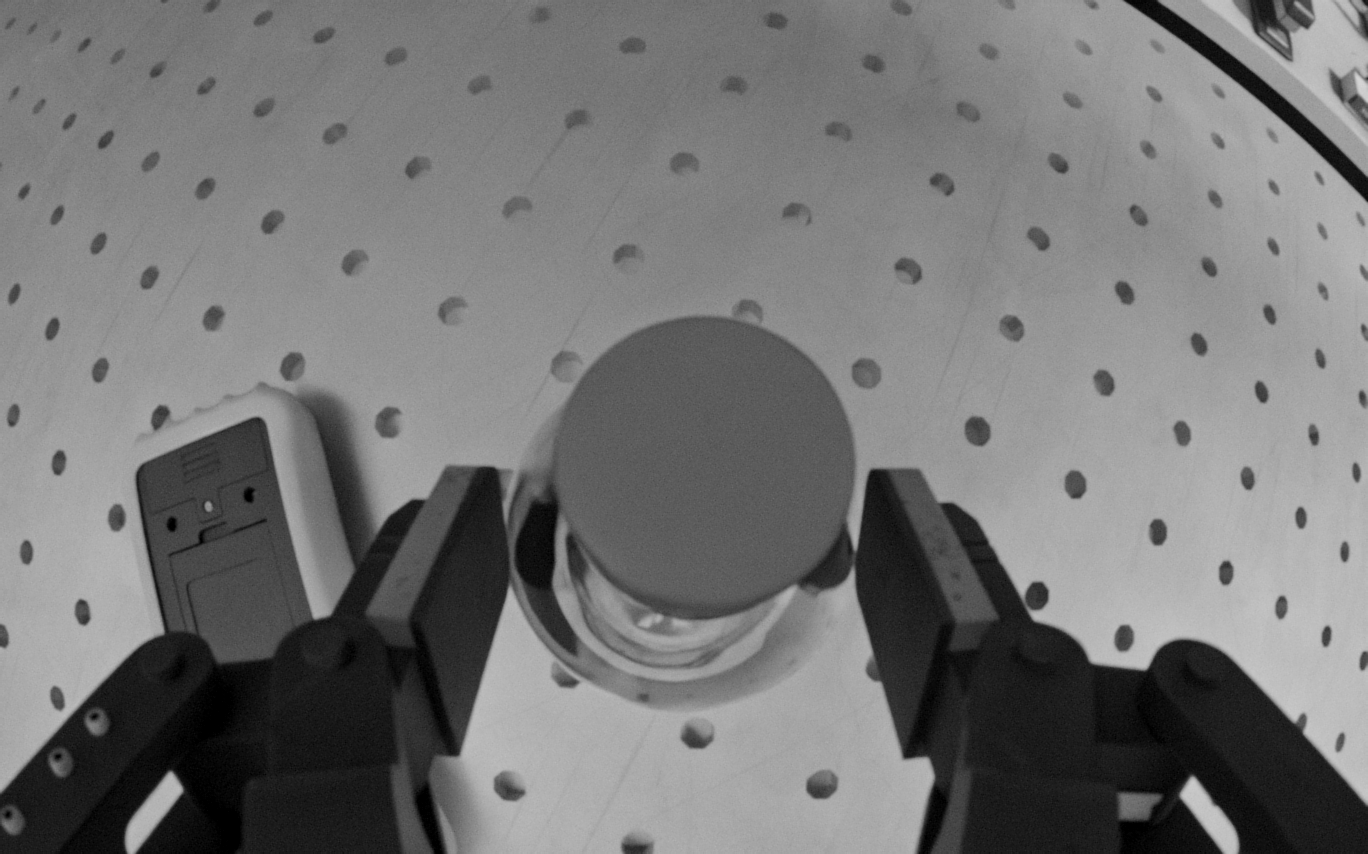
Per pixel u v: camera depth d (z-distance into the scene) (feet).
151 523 0.747
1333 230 1.121
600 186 0.993
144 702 0.177
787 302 0.972
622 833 0.809
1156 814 0.202
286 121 0.992
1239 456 0.976
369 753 0.177
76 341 0.889
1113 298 1.016
